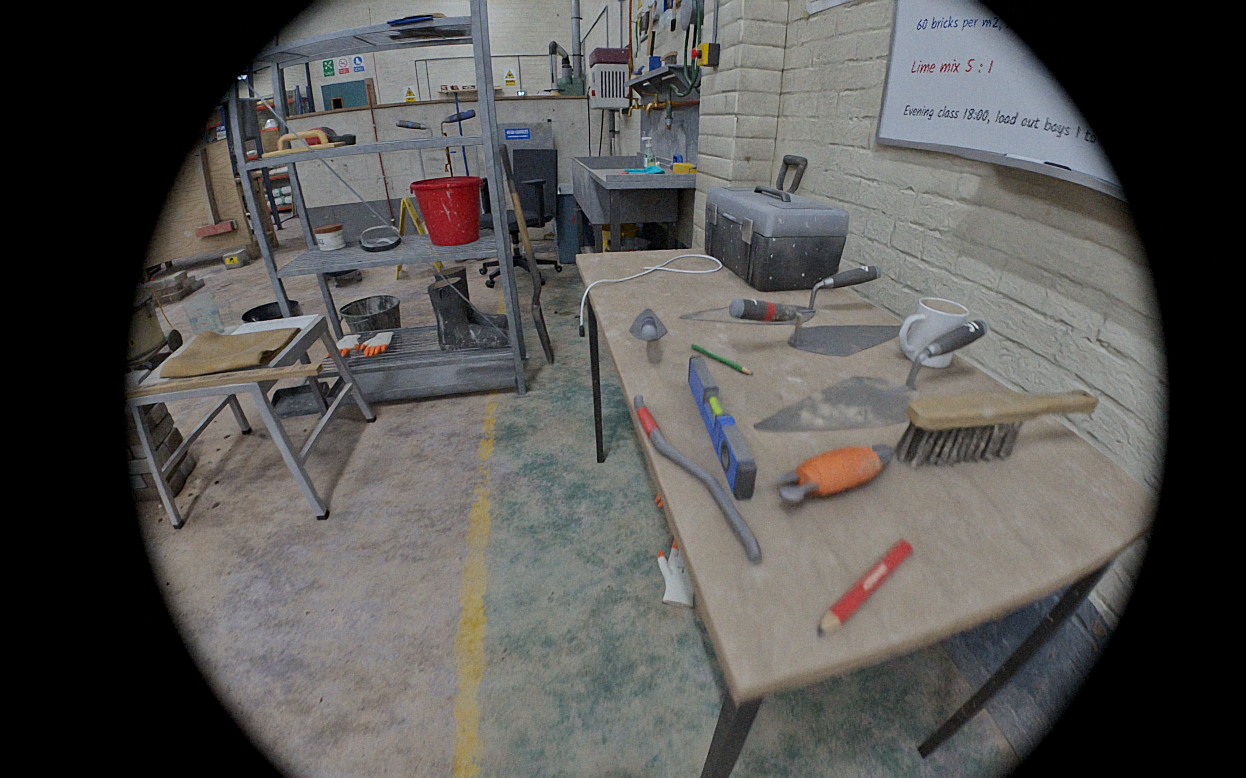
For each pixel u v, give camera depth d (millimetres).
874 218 1151
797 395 640
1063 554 390
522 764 843
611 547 1333
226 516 1365
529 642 1077
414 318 2835
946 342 625
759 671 314
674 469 502
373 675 979
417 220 3476
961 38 764
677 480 487
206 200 3794
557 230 3747
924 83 892
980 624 932
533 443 1753
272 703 882
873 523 435
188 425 1801
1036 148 680
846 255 1288
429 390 1947
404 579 1215
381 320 2264
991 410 474
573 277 3572
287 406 1943
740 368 691
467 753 854
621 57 3395
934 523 433
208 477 1521
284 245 4859
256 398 1174
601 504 1481
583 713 938
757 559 394
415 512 1433
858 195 1198
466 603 1162
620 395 2063
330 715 886
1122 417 614
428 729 888
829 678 1001
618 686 992
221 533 1301
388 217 4589
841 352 756
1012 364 820
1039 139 669
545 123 4252
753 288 1042
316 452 1676
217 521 1342
